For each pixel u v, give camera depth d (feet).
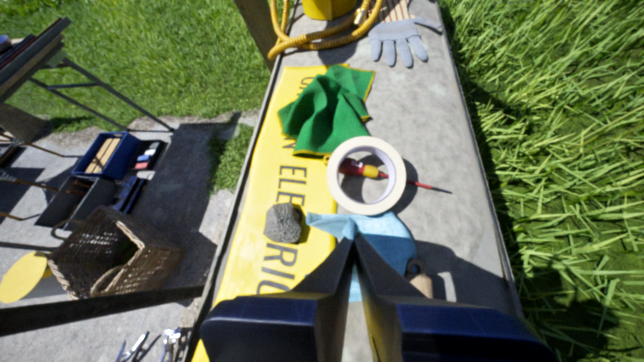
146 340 3.547
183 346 3.426
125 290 3.256
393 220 0.814
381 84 1.221
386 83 1.219
